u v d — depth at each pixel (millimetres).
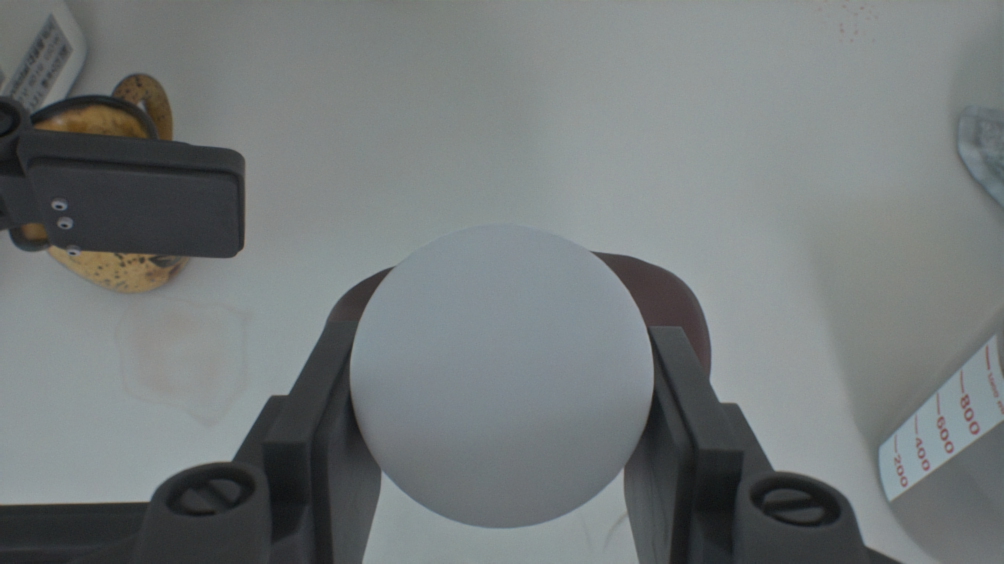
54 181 160
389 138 525
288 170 512
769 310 465
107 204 167
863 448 426
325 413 104
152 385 441
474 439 109
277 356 450
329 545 101
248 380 443
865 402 438
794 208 500
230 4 584
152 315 462
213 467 95
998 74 555
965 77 553
